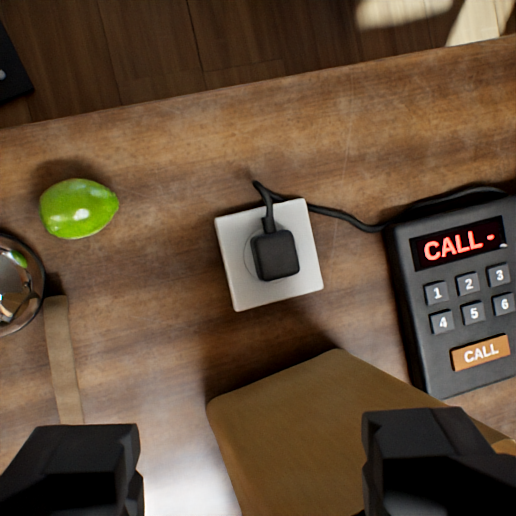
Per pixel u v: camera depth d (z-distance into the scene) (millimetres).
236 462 459
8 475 83
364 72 605
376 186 615
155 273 568
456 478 82
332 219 606
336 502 356
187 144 568
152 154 561
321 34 1549
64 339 499
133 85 1447
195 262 576
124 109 554
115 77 1437
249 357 593
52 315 502
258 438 469
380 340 625
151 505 578
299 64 1539
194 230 574
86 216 505
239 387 592
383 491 85
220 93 573
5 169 532
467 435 88
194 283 577
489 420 660
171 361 575
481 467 79
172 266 571
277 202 592
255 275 577
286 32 1527
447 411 96
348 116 604
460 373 614
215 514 593
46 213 503
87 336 556
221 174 577
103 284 557
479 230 610
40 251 543
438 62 624
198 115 569
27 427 548
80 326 554
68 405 506
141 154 559
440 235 600
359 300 617
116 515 85
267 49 1518
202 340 581
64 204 500
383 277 622
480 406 656
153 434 575
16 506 78
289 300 600
